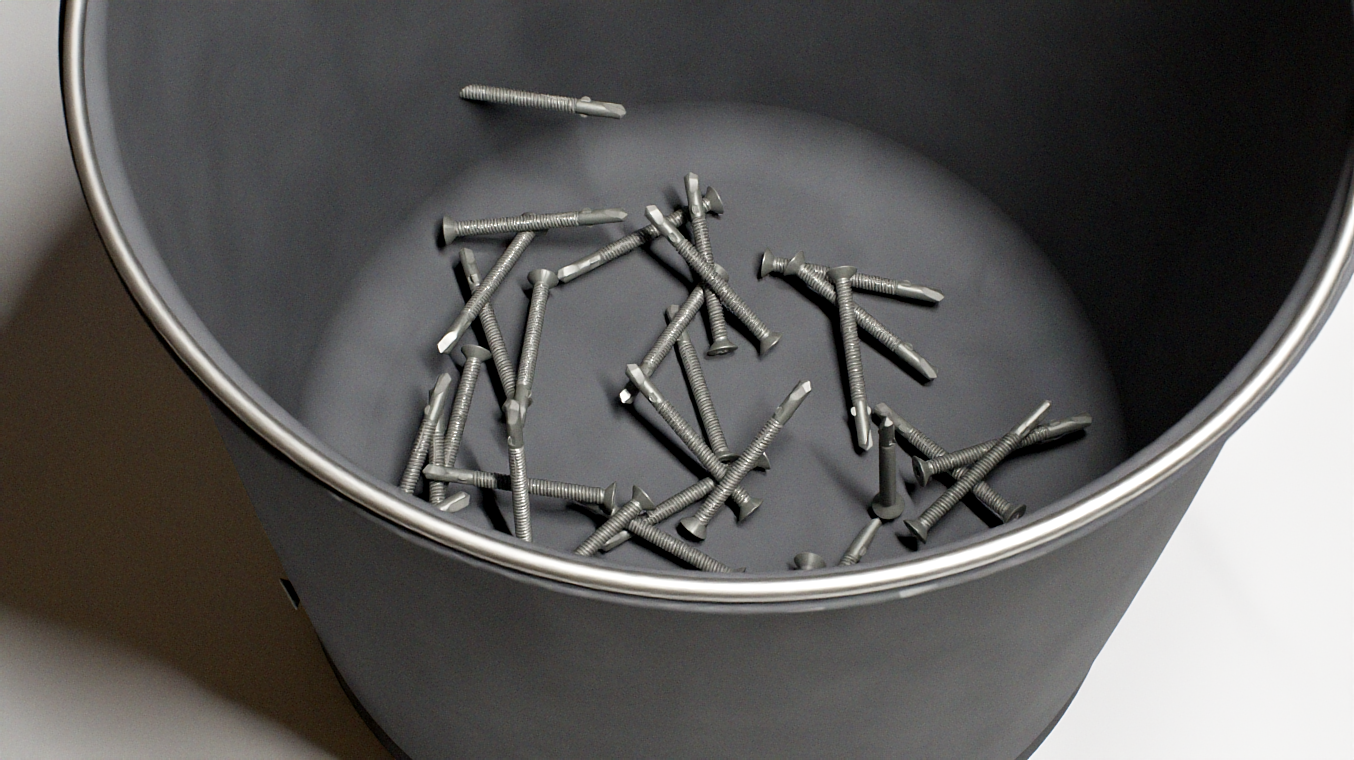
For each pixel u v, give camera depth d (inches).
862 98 35.38
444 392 33.80
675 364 35.13
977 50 33.54
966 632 25.20
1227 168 29.72
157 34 27.23
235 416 23.42
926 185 35.93
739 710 25.94
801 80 35.45
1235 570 34.36
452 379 35.01
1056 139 33.52
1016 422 34.84
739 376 35.07
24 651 33.73
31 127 36.88
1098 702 33.61
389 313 35.30
